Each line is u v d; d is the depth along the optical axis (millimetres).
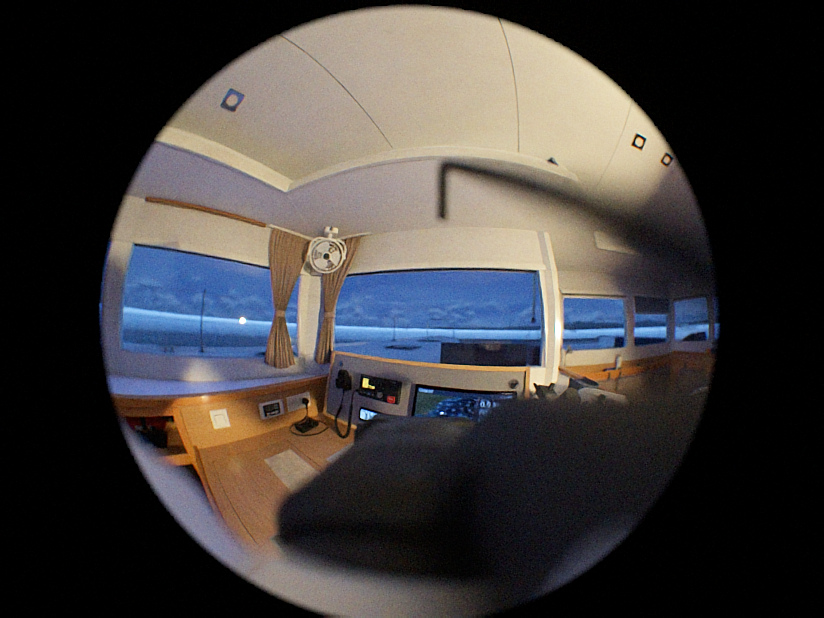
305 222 777
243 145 243
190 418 210
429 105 288
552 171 345
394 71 152
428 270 934
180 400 189
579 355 1093
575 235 665
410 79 185
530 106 189
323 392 907
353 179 525
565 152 310
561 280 1218
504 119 286
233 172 282
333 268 984
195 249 378
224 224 501
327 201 638
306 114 250
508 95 180
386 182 556
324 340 952
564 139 252
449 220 812
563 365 1158
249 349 1435
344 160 521
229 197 394
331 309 961
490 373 573
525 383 505
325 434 657
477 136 397
